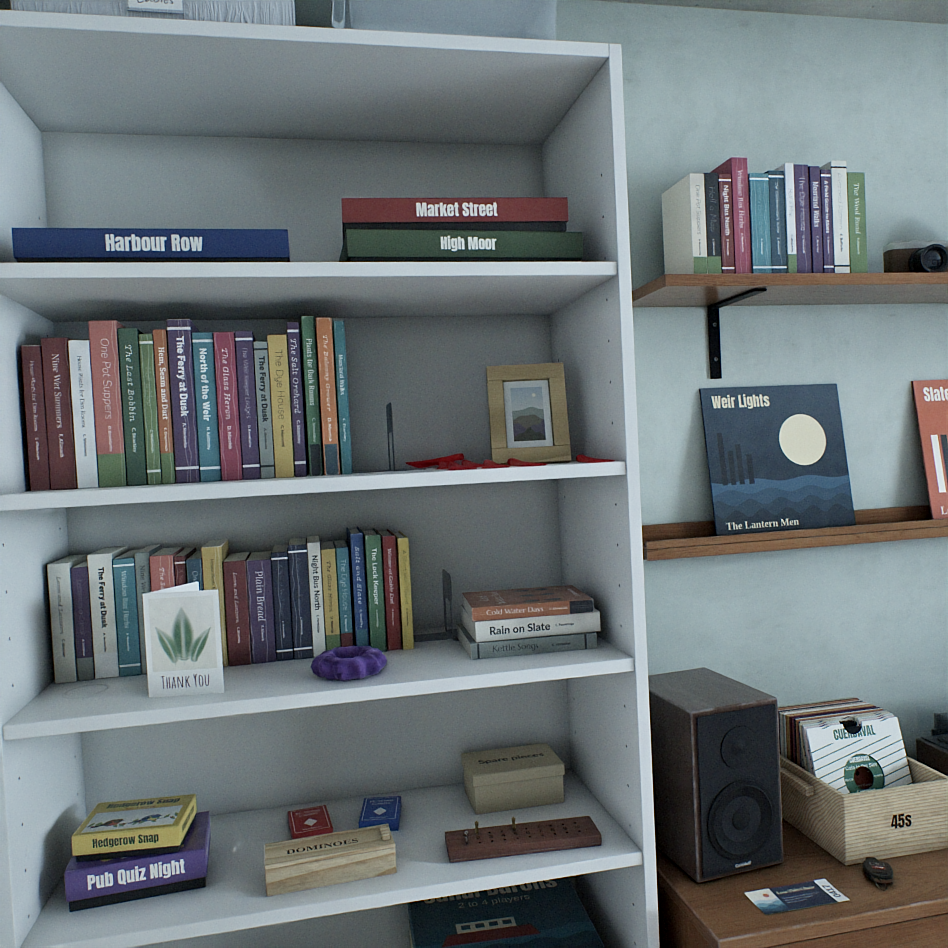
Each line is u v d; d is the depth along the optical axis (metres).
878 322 1.692
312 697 1.106
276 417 1.222
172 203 1.372
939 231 1.717
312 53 1.115
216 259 1.105
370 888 1.145
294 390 1.229
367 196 1.438
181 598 1.120
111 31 1.033
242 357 1.210
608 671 1.192
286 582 1.286
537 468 1.163
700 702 1.282
